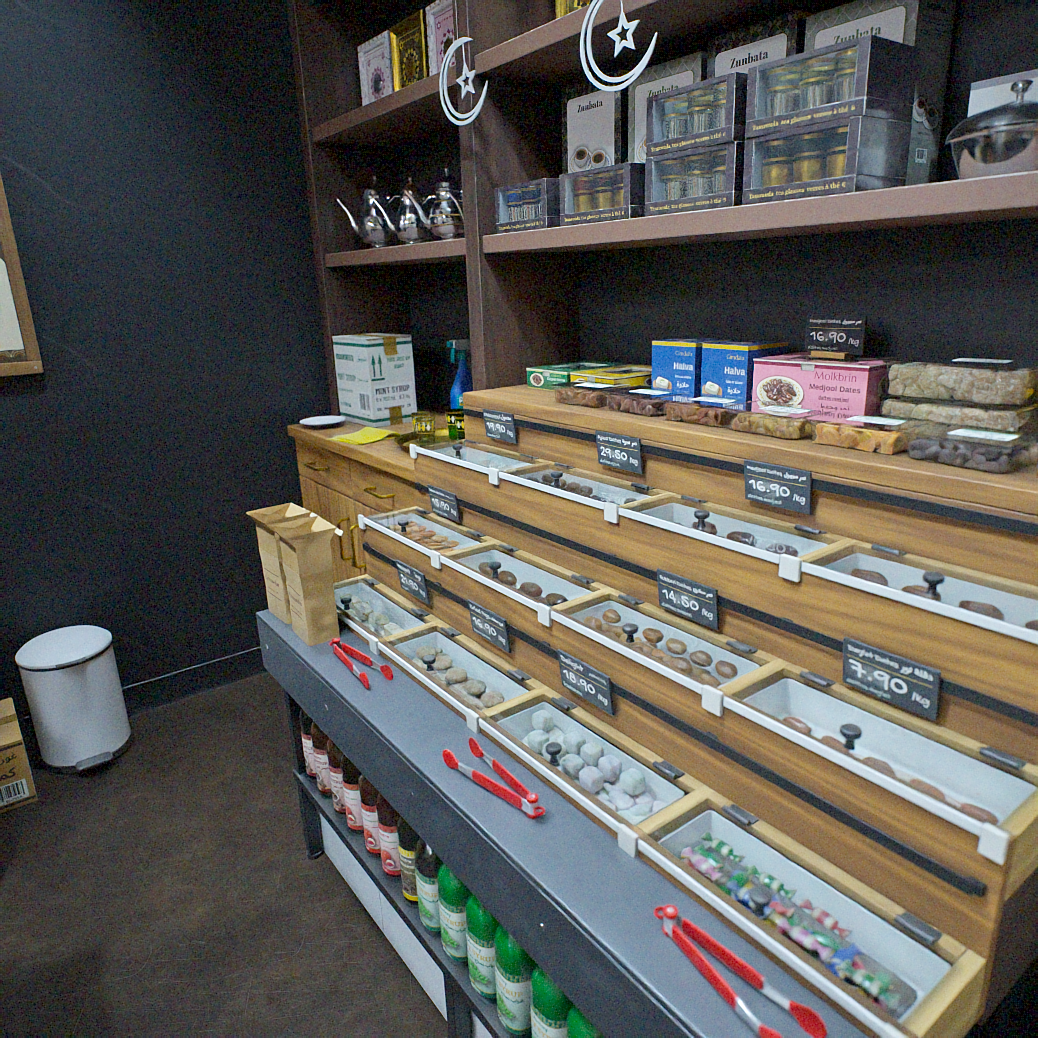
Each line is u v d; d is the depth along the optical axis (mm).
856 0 1213
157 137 2256
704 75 1476
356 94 2511
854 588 967
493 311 1898
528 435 1710
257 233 2480
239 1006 1511
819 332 1421
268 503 2699
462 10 1700
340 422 2631
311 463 2515
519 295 1934
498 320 1913
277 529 1541
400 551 1668
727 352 1513
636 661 1106
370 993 1528
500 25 1743
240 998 1528
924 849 796
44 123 2091
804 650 1048
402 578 1652
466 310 2496
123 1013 1506
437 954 1319
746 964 764
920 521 1034
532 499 1489
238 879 1836
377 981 1554
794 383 1384
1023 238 1204
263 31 2362
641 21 1402
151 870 1875
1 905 1785
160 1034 1460
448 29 2083
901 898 830
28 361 2175
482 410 1802
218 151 2361
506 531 1587
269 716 2530
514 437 1731
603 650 1163
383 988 1538
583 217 1555
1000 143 955
